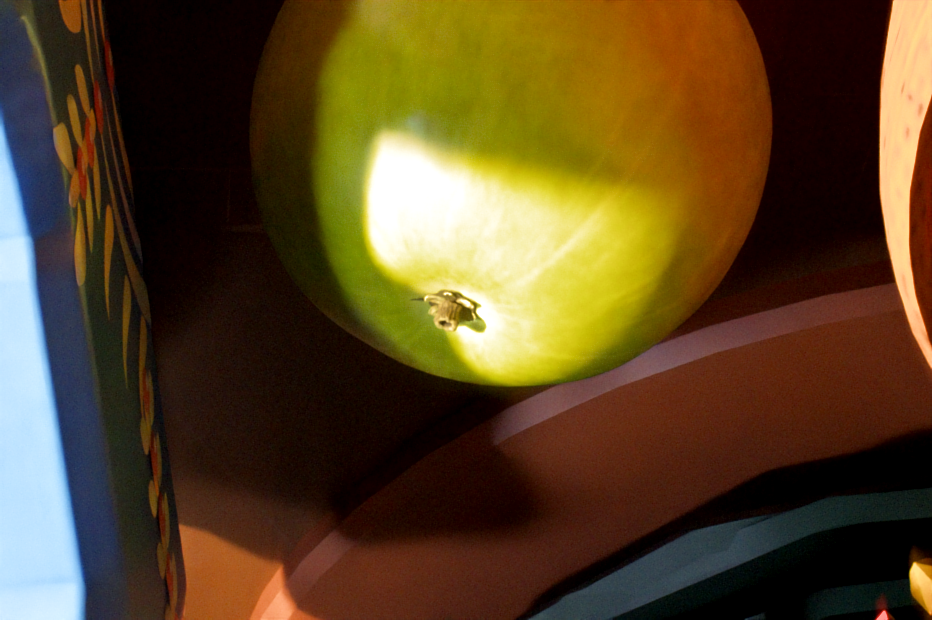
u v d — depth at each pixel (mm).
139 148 252
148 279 267
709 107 207
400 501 292
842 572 290
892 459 289
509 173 201
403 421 289
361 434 290
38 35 181
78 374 193
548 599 308
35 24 180
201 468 294
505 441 284
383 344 218
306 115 208
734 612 294
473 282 207
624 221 204
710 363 275
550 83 201
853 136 257
